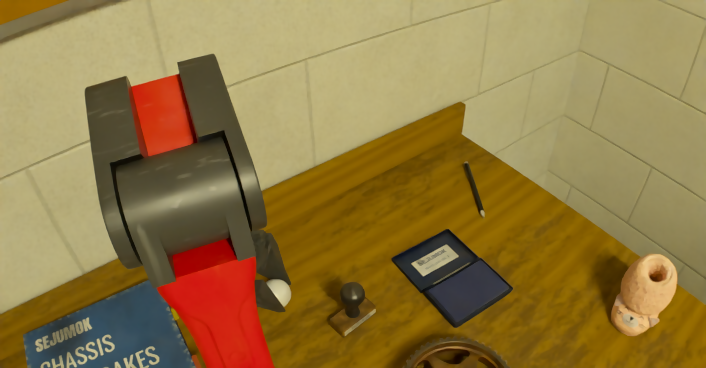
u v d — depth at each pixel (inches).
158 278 10.63
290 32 25.62
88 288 24.74
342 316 25.05
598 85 45.85
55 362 21.70
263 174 29.93
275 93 27.23
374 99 32.27
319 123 30.48
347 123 31.96
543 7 38.40
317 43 27.08
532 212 31.55
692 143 39.16
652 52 39.27
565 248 28.98
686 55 36.51
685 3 34.63
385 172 35.18
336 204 32.76
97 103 11.03
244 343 12.51
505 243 29.56
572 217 31.02
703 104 36.84
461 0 32.10
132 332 23.29
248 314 12.27
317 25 26.41
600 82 45.50
